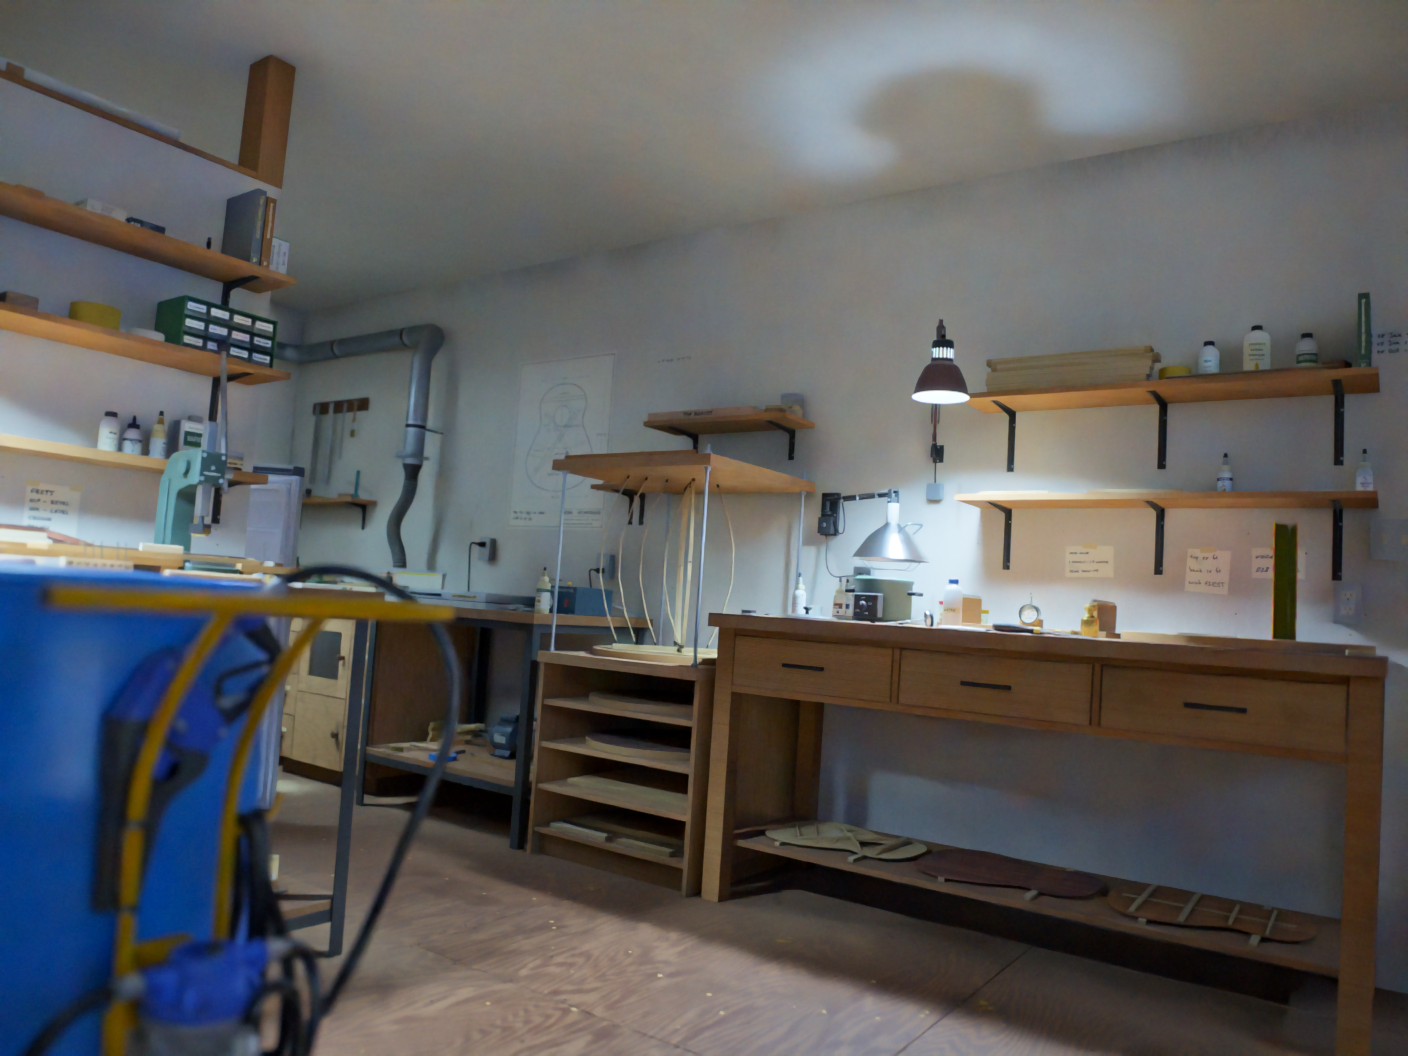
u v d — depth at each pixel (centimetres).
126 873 111.6
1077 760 315.8
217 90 324.1
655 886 324.0
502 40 285.4
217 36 290.8
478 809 420.6
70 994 113.8
